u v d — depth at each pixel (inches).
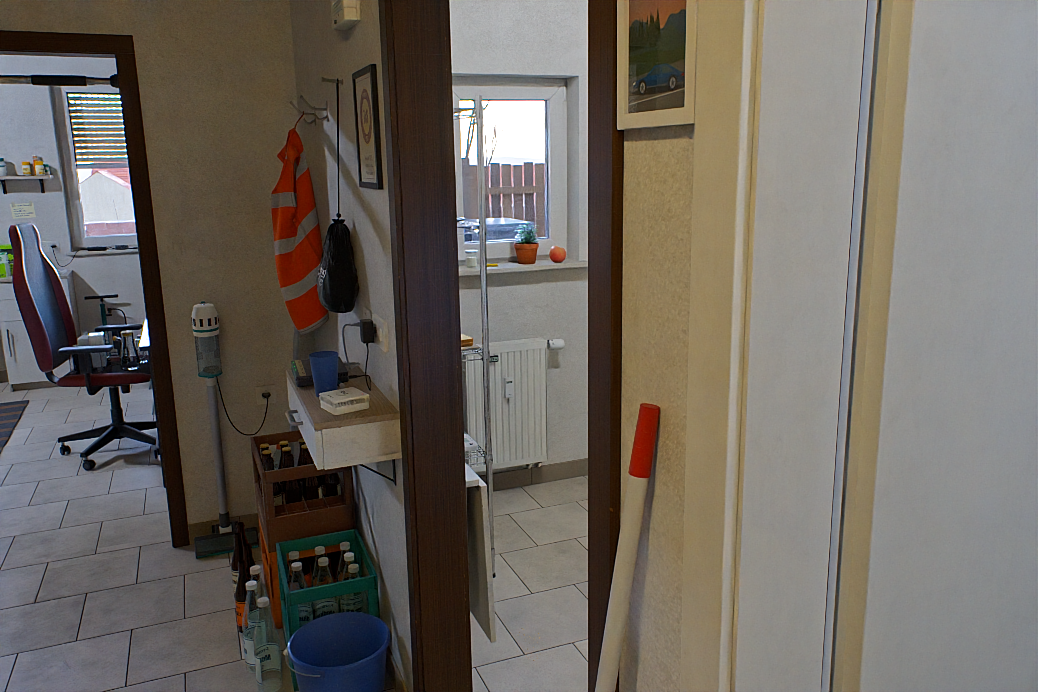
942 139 31.15
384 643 91.31
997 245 33.11
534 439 155.23
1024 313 34.35
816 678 34.26
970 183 32.02
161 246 128.50
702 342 31.34
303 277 116.93
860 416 33.78
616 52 35.63
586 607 116.85
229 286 133.33
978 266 32.99
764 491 31.30
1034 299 34.38
